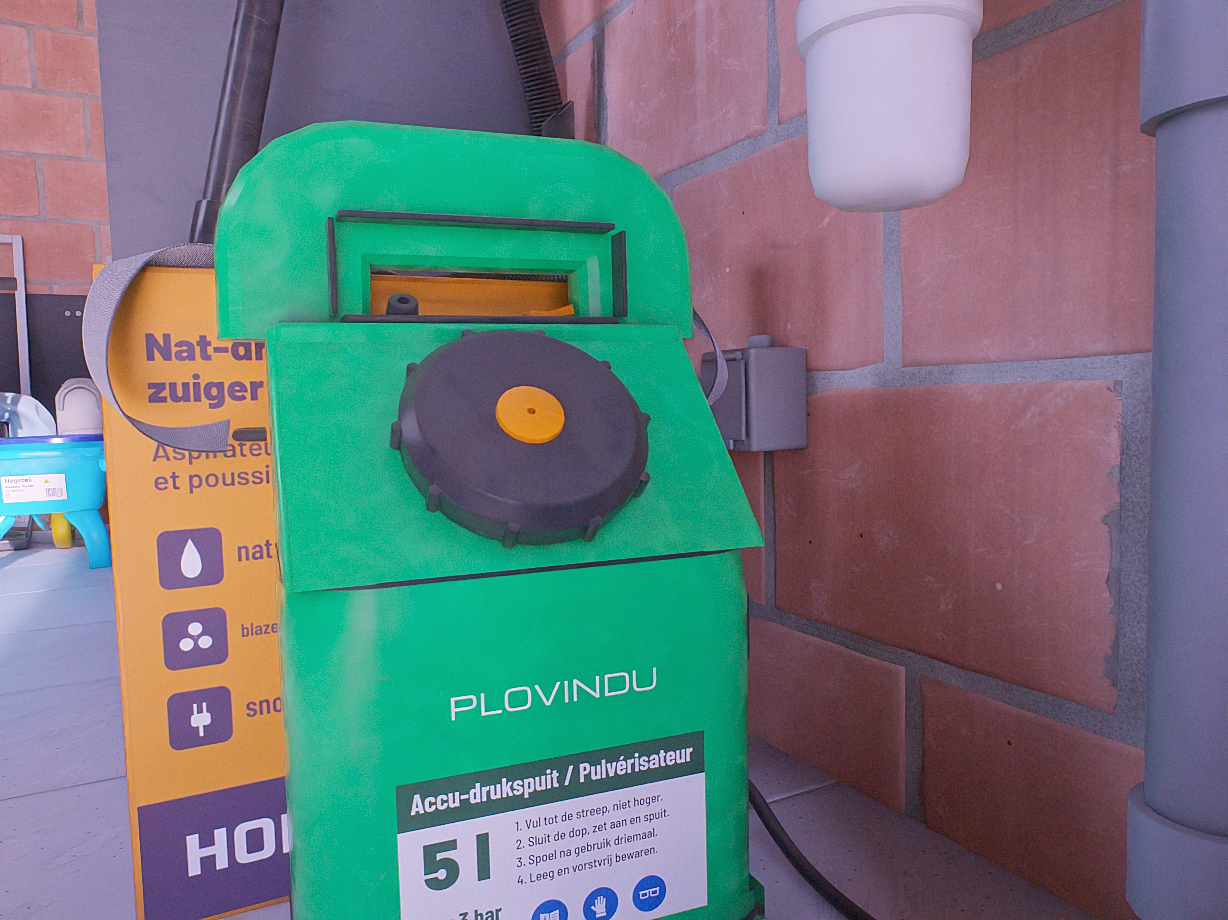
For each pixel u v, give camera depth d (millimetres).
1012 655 552
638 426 441
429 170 493
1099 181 485
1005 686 559
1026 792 548
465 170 500
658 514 441
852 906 510
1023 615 543
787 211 717
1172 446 270
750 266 764
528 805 409
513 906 409
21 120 2805
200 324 509
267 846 542
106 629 1240
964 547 579
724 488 465
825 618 703
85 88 2880
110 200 843
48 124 2839
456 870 398
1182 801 273
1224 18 248
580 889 421
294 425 416
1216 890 264
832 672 699
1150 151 460
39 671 1049
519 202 513
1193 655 268
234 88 693
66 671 1046
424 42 972
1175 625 272
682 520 443
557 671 411
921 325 601
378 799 385
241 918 533
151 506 503
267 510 532
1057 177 507
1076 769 517
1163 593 275
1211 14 250
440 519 405
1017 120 528
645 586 426
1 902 557
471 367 437
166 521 507
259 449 528
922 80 355
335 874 387
